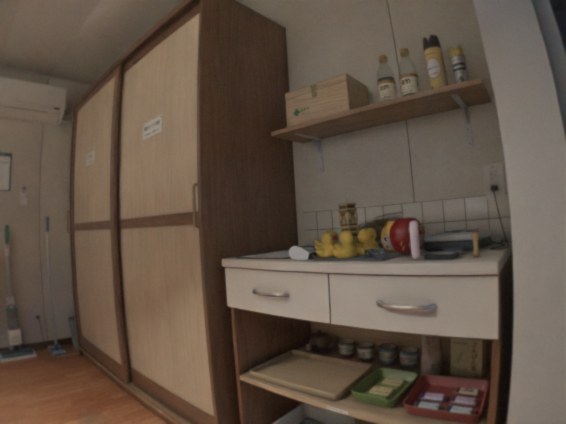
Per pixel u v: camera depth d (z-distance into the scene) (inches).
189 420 53.30
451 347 41.13
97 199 78.39
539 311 21.40
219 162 51.83
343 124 53.08
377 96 54.98
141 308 64.38
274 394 51.83
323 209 61.12
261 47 62.01
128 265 68.39
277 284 41.79
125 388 68.52
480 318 26.62
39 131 99.01
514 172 23.28
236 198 53.75
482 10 24.65
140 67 69.22
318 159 62.24
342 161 58.98
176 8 57.16
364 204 55.94
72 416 54.79
